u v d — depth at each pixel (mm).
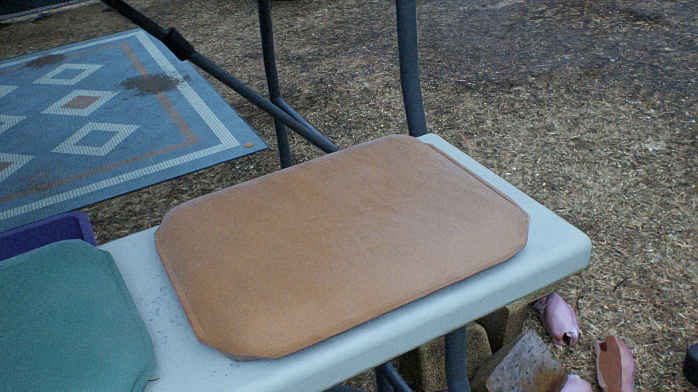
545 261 566
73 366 468
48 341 493
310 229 586
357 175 653
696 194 1354
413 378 972
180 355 508
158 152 1737
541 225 603
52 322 510
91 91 2145
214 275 540
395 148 689
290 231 585
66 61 2422
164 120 1901
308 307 500
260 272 537
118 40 2569
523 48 2107
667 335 1044
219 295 519
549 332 1058
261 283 525
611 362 964
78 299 530
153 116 1931
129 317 524
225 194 644
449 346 645
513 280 555
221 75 1013
